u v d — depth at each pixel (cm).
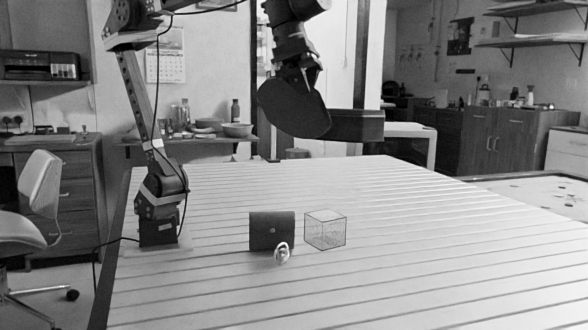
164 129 299.3
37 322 197.7
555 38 343.2
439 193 155.3
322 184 164.8
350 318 73.8
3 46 247.9
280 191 153.6
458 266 95.2
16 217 203.1
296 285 85.0
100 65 285.1
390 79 639.5
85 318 201.4
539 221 126.9
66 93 281.7
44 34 270.7
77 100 284.7
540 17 401.3
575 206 178.9
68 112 284.3
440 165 485.3
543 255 102.5
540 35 363.8
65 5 271.4
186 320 72.3
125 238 102.0
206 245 104.1
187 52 302.1
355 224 120.8
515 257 100.8
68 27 274.4
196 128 300.2
